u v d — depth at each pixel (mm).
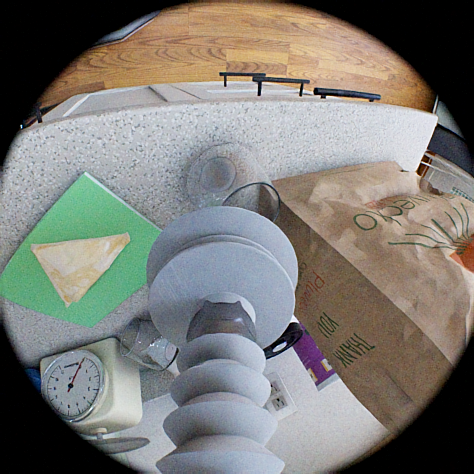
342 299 221
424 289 175
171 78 874
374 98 375
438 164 1950
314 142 308
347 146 338
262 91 644
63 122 178
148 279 62
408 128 367
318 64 1066
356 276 206
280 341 444
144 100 497
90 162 210
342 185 293
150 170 243
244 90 623
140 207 266
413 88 1399
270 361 606
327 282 233
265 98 260
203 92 545
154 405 508
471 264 190
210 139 248
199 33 793
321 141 312
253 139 269
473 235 231
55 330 336
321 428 478
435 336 154
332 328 245
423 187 346
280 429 479
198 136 240
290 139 289
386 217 243
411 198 276
